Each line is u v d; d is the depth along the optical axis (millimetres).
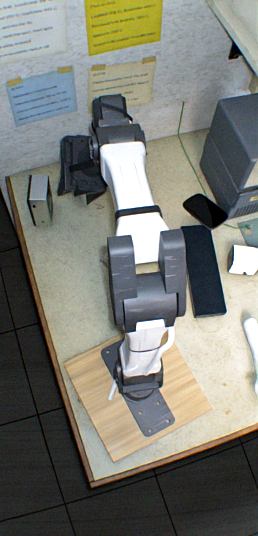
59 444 1611
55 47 818
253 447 1641
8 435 1612
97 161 766
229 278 1051
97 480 868
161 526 1514
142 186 613
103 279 1034
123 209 580
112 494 1552
